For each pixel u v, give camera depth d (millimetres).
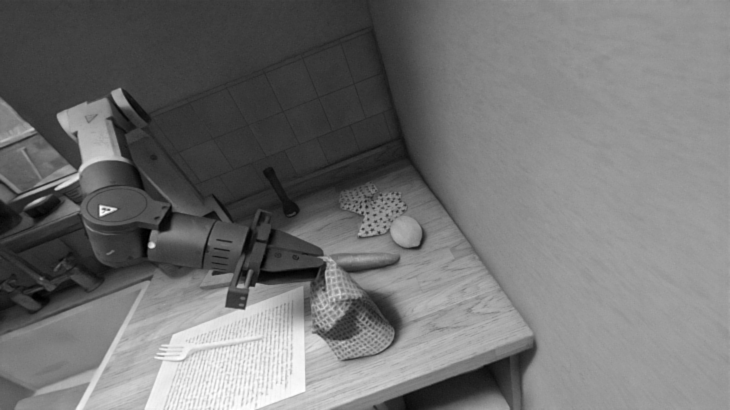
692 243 163
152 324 688
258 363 525
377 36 738
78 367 948
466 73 348
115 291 857
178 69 713
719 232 148
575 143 220
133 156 539
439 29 375
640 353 235
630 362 251
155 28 664
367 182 877
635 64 157
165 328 665
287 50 734
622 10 154
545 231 307
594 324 283
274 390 479
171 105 742
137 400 544
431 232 642
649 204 179
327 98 801
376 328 450
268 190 901
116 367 621
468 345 442
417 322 494
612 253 225
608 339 270
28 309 879
